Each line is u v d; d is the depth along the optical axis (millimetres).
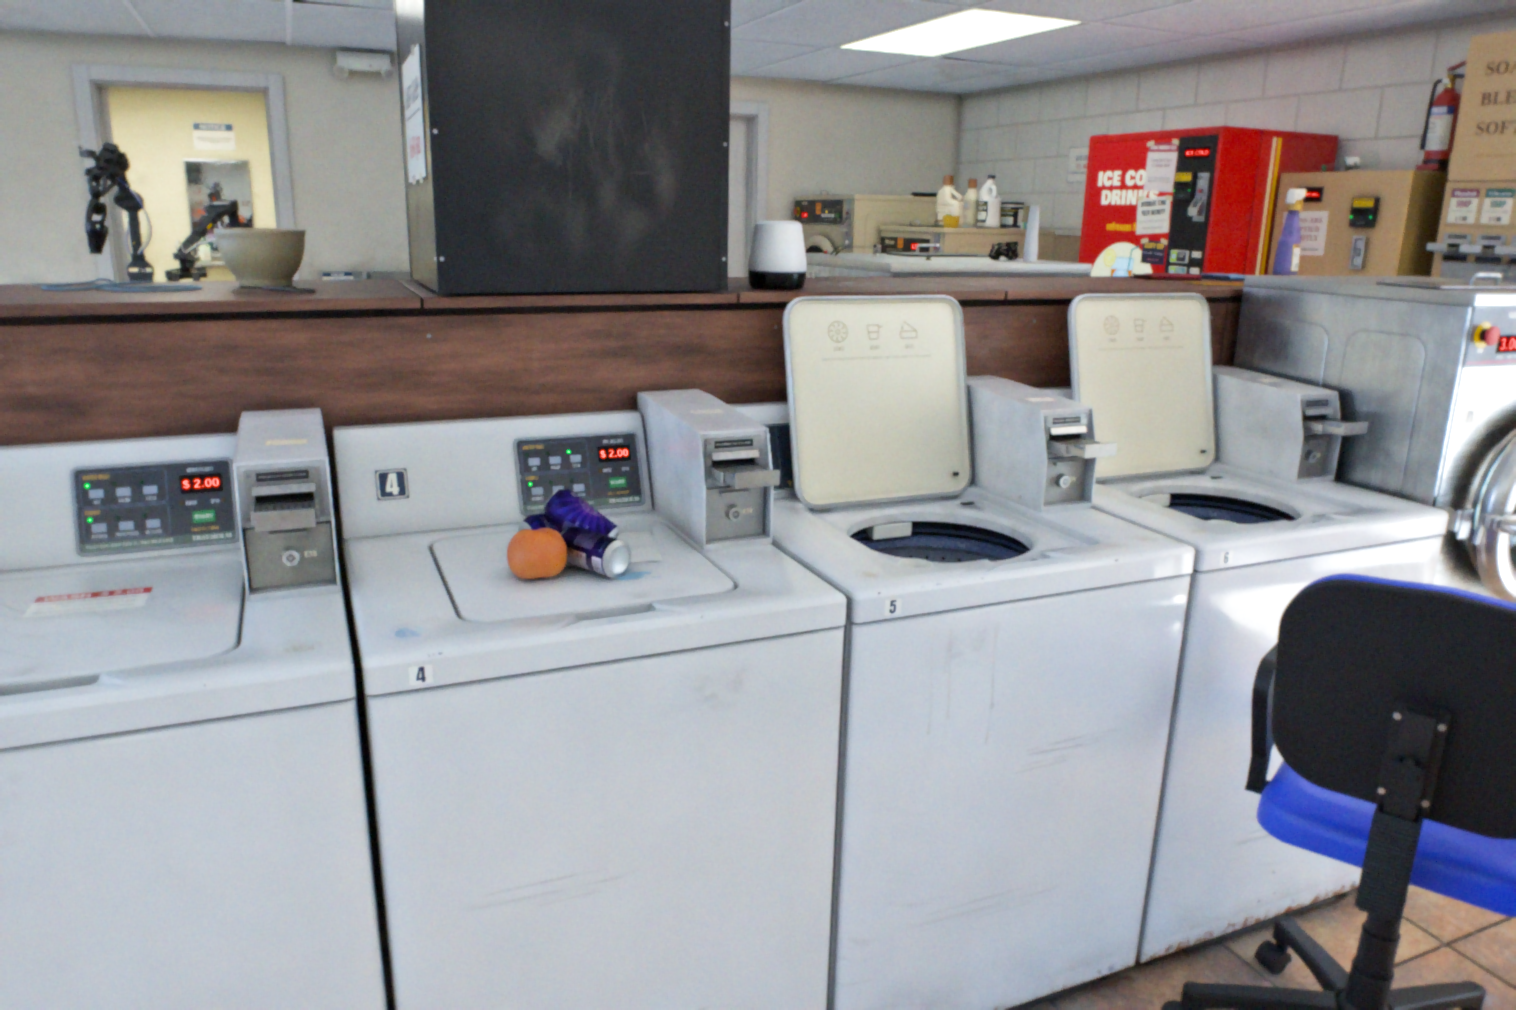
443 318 1868
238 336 1743
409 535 1810
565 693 1425
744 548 1777
